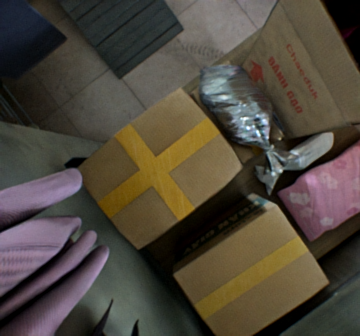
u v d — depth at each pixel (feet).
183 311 3.556
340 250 3.522
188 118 2.298
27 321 0.919
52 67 6.489
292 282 2.560
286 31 2.105
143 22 6.244
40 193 1.382
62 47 6.472
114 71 6.399
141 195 2.326
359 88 1.602
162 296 3.300
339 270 3.218
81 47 6.463
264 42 2.524
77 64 6.475
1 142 2.491
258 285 2.570
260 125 2.637
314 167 3.497
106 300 2.276
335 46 1.609
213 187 2.306
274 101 3.019
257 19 6.364
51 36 2.532
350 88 1.697
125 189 2.324
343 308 2.944
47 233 1.201
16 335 0.851
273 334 3.025
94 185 2.326
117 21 6.188
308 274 2.552
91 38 6.198
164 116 2.302
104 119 6.495
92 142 5.221
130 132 2.305
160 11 6.250
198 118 2.295
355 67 1.531
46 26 2.391
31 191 1.329
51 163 3.093
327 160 3.492
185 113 2.298
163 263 3.568
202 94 2.638
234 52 3.481
